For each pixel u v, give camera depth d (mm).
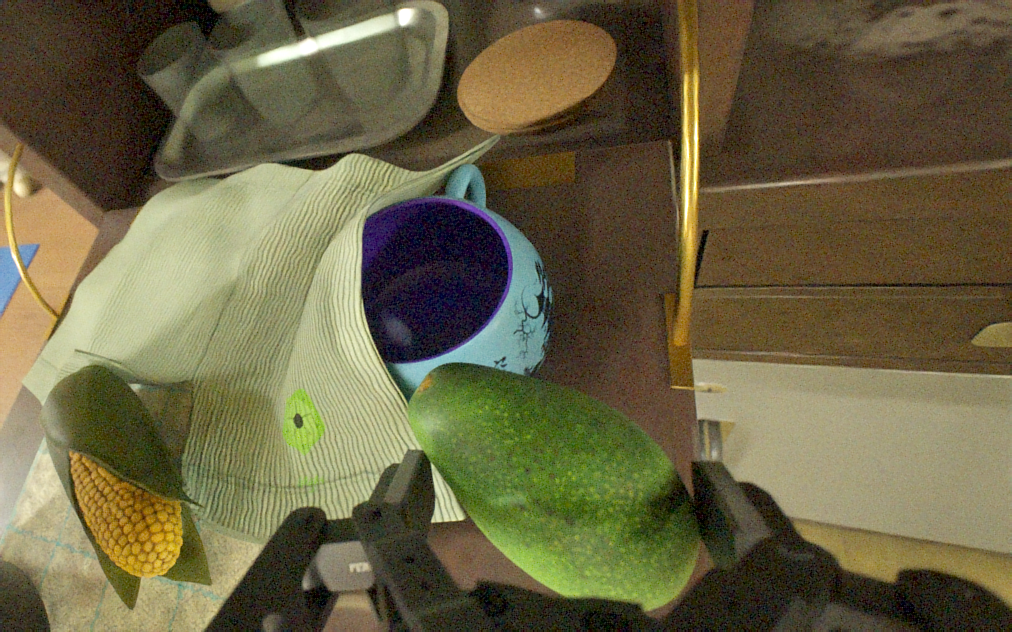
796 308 365
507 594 109
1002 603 87
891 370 399
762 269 341
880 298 335
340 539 144
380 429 227
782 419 514
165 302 390
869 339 373
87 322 421
